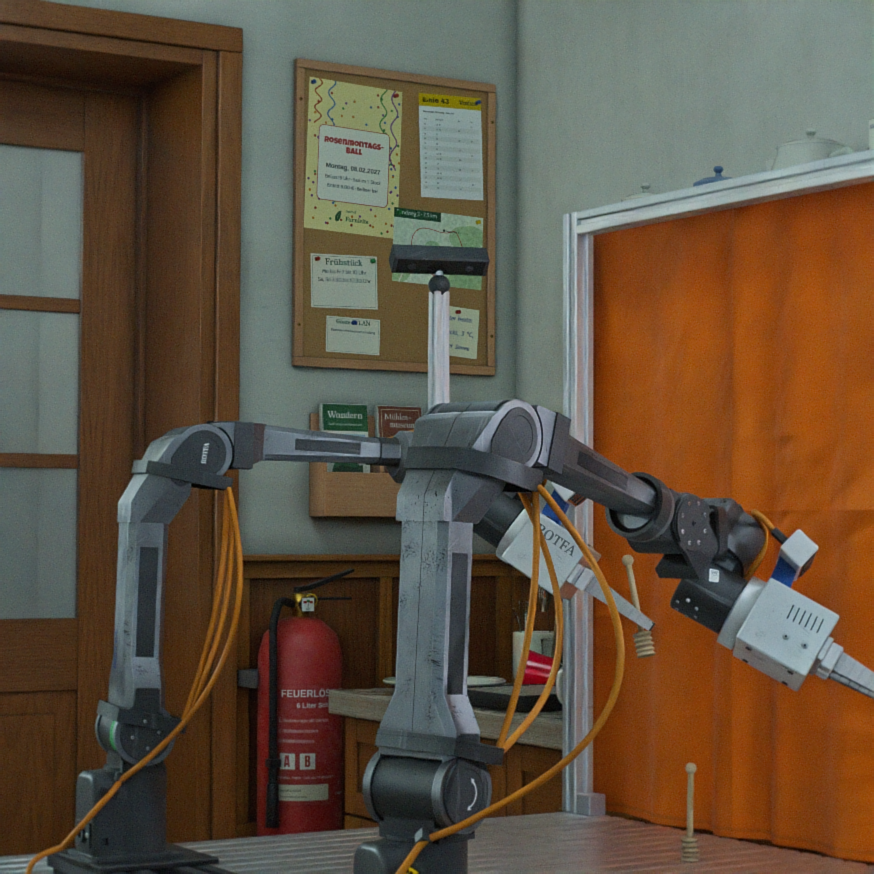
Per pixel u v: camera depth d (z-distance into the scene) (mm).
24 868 2312
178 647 4021
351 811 3593
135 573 2106
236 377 3998
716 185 2576
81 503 4142
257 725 3948
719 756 2596
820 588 2476
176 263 4075
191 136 4032
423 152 4259
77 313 4168
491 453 1658
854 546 2413
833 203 2473
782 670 1894
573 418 2815
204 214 3989
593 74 4159
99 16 3879
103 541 4163
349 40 4192
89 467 4153
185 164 4052
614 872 2316
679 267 2705
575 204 4200
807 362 2498
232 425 2136
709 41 3848
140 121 4215
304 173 4118
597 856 2421
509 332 4364
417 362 4235
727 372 2617
